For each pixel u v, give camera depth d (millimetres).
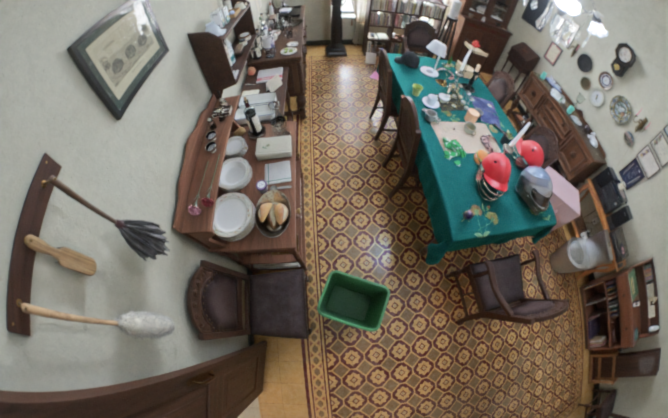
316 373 1536
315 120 2593
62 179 298
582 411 954
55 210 275
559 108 1790
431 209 1481
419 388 1466
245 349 1203
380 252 1962
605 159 1469
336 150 2406
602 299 1311
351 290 1824
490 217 1294
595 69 1222
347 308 1763
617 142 1225
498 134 1620
